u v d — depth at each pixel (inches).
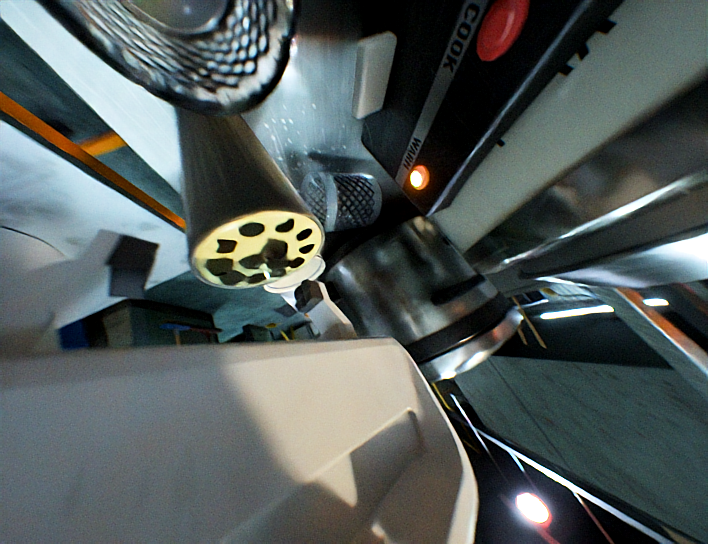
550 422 28.75
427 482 2.53
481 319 13.47
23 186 7.20
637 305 9.99
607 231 4.07
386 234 16.37
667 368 16.25
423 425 3.39
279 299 116.51
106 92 4.84
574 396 24.01
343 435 2.29
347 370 3.01
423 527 1.98
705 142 2.28
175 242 12.58
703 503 17.67
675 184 2.53
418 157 5.34
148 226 10.79
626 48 2.53
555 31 2.54
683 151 2.41
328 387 2.58
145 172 30.76
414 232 16.38
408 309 14.49
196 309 78.61
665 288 15.06
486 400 40.64
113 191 8.63
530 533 69.28
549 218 3.79
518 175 3.98
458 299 14.08
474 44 3.29
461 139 4.13
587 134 3.02
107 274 2.15
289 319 180.84
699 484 17.39
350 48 6.32
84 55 4.28
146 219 10.40
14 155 6.48
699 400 15.39
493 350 13.17
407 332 14.30
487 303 14.22
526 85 3.03
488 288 15.42
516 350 31.32
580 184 3.24
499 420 39.54
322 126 8.13
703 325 14.24
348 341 3.55
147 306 57.51
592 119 2.92
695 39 2.18
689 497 18.36
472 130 3.87
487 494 87.56
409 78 4.60
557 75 3.07
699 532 18.78
